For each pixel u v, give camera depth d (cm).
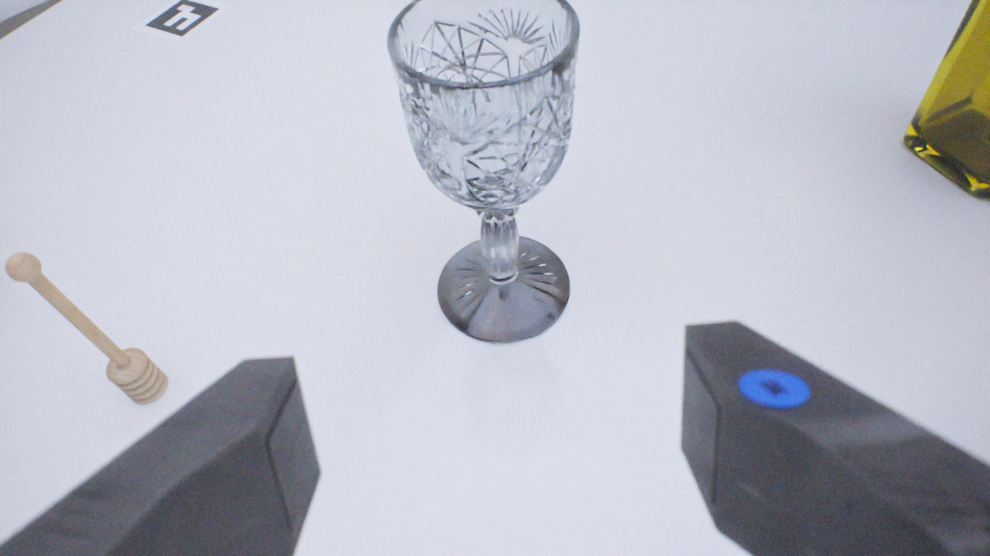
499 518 28.8
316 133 46.1
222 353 35.3
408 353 34.4
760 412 8.4
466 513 29.0
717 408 9.2
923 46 47.1
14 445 32.8
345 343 35.1
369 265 38.3
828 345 32.8
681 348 33.3
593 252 37.6
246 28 55.4
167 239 40.8
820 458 7.8
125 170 45.2
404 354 34.4
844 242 36.7
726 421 9.0
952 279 34.6
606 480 29.5
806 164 40.6
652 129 43.7
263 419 9.3
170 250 40.2
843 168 40.2
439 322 35.4
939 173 39.4
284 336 35.6
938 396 30.7
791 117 43.4
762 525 9.0
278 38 54.0
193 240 40.6
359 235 39.8
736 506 9.3
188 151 45.9
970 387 30.8
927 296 34.1
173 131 47.5
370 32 53.5
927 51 46.7
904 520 6.6
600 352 33.6
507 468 30.2
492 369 33.4
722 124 43.5
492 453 30.7
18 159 46.9
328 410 32.7
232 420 9.3
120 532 7.4
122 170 45.2
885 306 33.9
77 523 7.6
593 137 43.6
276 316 36.5
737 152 41.7
